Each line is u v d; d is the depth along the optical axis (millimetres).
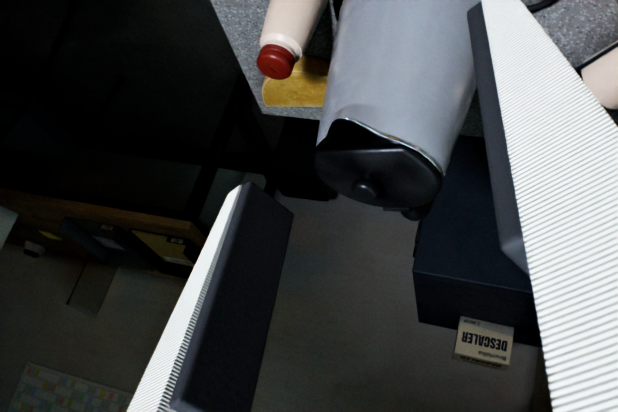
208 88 2529
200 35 2209
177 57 2381
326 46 696
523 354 2294
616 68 542
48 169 3233
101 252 2495
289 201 2832
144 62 2481
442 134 478
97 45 2459
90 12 2259
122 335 2675
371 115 457
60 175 3195
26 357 2719
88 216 2176
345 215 2735
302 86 733
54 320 2782
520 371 2267
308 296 2583
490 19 50
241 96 2315
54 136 2290
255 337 62
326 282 2597
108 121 3091
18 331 2793
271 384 2435
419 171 472
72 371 2641
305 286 2608
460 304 1537
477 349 1577
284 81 735
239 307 63
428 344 2384
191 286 66
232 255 66
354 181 511
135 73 2581
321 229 2726
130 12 2195
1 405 2629
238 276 65
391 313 2473
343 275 2596
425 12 491
